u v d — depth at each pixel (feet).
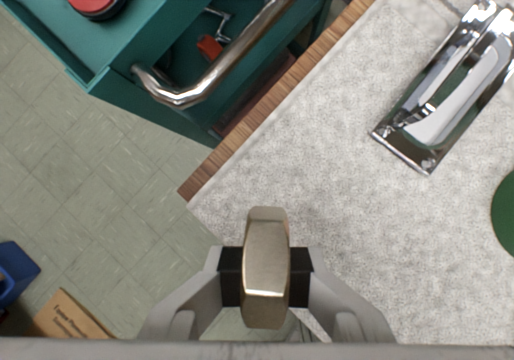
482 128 0.688
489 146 0.686
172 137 3.590
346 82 0.714
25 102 3.745
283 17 1.862
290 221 0.719
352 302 0.231
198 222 3.548
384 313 0.698
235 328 3.493
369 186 0.706
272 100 0.741
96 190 3.653
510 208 0.624
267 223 0.258
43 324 3.598
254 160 0.728
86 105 3.682
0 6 3.794
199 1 0.859
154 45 0.847
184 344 0.172
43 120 3.723
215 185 0.733
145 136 3.617
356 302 0.231
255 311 0.246
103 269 3.630
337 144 0.713
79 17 0.923
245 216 0.725
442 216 0.692
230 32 1.887
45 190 3.705
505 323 0.677
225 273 0.280
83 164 3.672
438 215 0.693
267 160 0.726
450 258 0.689
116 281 3.614
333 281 0.260
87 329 3.554
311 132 0.719
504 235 0.648
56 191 3.694
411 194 0.698
